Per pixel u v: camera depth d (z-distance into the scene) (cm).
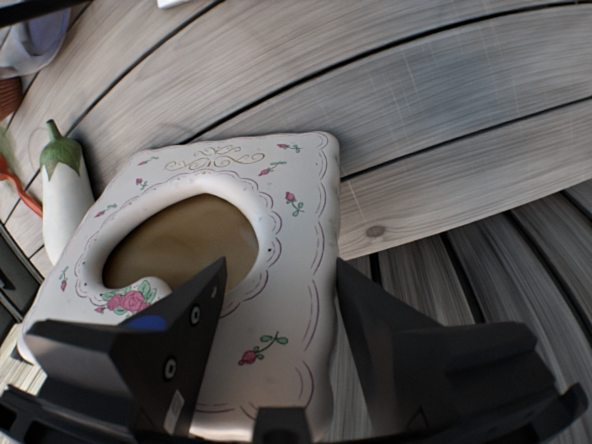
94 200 27.6
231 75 19.8
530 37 13.9
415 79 18.0
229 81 20.1
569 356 16.0
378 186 23.2
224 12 17.1
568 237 25.1
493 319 24.1
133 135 23.6
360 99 19.6
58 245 23.3
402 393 6.4
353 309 10.0
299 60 18.6
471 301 28.9
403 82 18.3
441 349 5.0
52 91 21.6
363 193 23.8
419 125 19.8
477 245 33.1
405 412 6.1
